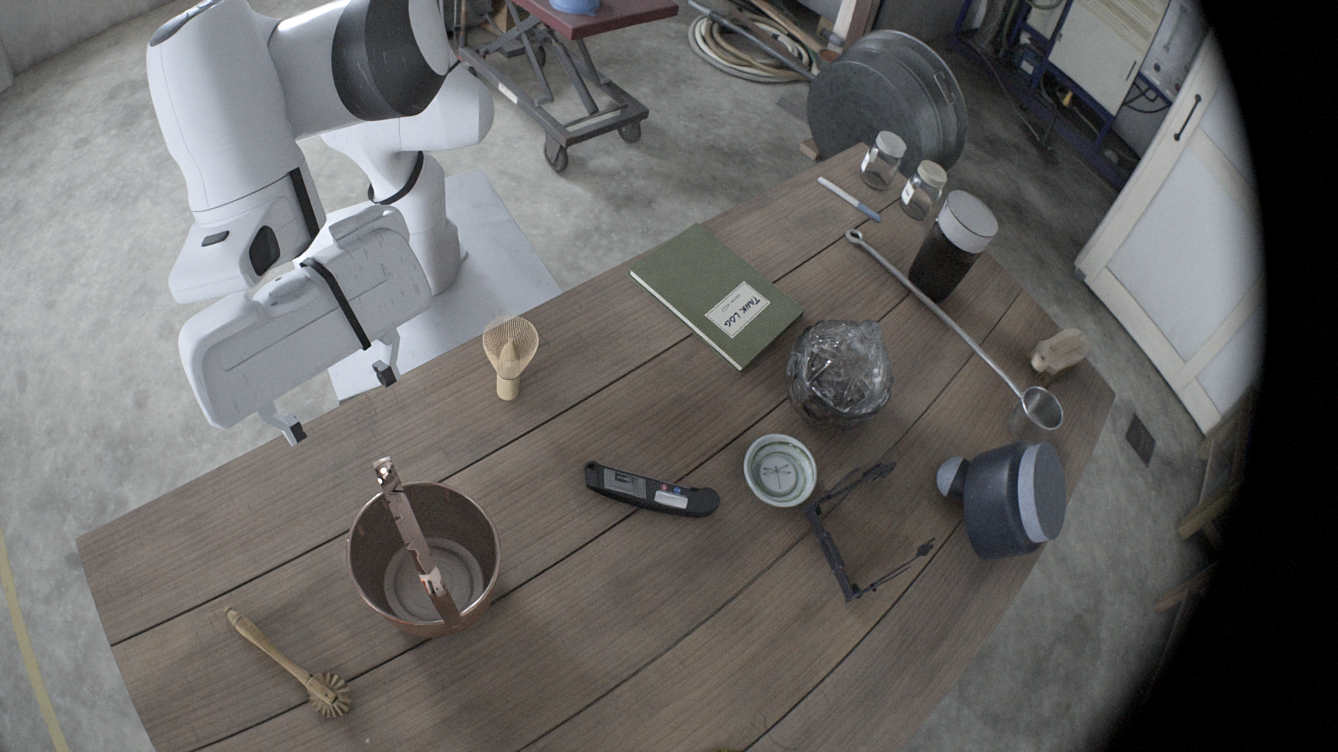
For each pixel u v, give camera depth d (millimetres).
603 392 814
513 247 1212
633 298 910
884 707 562
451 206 1269
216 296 361
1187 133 1511
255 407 439
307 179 417
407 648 604
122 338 1797
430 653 602
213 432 1641
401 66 403
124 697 1142
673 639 625
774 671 600
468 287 1147
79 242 2034
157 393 1694
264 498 691
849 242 1016
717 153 2520
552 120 2261
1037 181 2737
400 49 397
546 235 2171
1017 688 1230
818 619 637
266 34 414
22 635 1162
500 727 558
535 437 770
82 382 1682
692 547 693
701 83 2844
